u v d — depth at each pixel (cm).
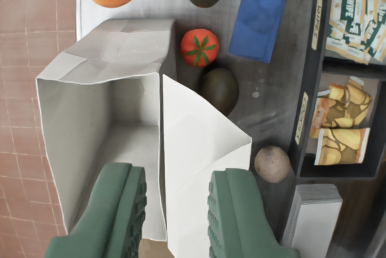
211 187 8.8
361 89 55.1
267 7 48.0
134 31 44.9
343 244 74.2
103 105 53.6
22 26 136.8
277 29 50.3
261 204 7.8
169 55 36.0
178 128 26.7
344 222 70.8
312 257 67.1
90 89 46.8
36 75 147.9
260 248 6.0
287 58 54.1
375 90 55.3
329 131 54.1
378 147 55.8
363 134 54.9
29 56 143.6
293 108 58.1
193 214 17.9
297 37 52.4
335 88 54.4
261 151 57.9
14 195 180.3
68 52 34.0
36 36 139.4
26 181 175.5
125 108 57.9
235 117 58.9
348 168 59.1
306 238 64.4
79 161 41.4
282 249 6.0
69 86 37.5
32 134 162.0
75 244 5.8
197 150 24.9
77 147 40.8
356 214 69.8
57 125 33.1
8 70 146.2
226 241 6.3
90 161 46.3
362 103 54.5
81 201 41.0
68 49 35.0
